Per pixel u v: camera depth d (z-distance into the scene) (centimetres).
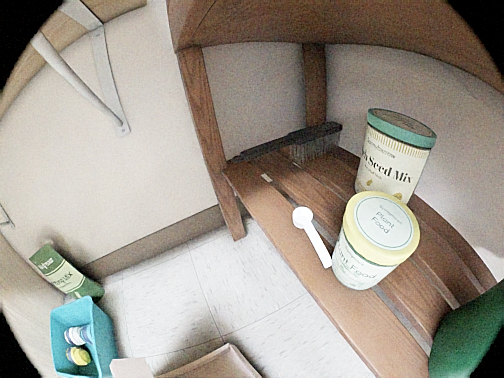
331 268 19.1
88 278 36.8
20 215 15.8
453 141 15.0
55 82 11.8
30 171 16.1
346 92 34.0
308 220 24.8
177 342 32.3
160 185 42.6
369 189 23.4
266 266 48.3
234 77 35.3
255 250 52.8
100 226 38.0
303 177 33.1
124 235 44.1
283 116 48.1
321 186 30.5
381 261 10.9
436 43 5.0
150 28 18.6
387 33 10.1
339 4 6.7
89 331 23.7
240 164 39.5
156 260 52.8
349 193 28.2
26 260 19.6
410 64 15.6
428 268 14.9
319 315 35.3
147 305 40.2
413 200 24.3
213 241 57.2
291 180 32.8
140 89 26.8
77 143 24.0
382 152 18.6
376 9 5.3
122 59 20.1
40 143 16.0
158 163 39.1
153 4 14.3
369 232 12.4
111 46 16.4
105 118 25.7
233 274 47.5
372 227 12.7
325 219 24.9
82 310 28.3
